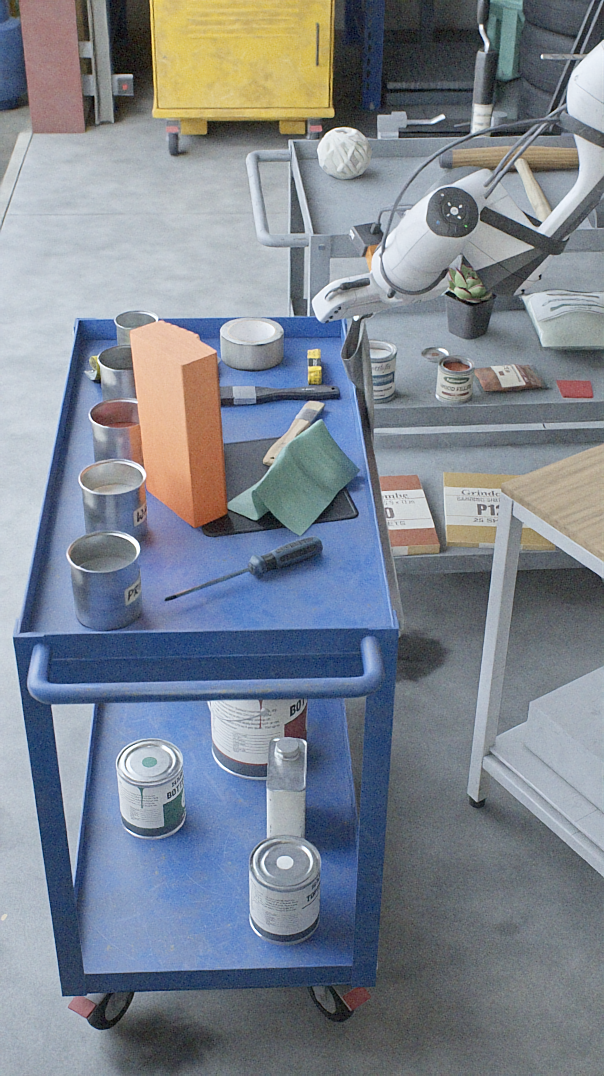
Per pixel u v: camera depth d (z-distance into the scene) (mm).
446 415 2660
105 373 2085
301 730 2361
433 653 2866
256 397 2164
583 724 2323
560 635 2919
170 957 2062
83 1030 2115
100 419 1995
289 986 2027
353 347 2113
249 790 2348
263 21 5008
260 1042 2101
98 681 1756
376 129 5594
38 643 1635
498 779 2406
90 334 2341
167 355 1761
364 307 1971
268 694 1578
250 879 2058
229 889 2170
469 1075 2058
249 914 2130
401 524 2971
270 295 4289
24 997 2163
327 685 1580
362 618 1726
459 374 2696
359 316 2034
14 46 5586
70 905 1900
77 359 2290
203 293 4296
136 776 2203
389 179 2766
